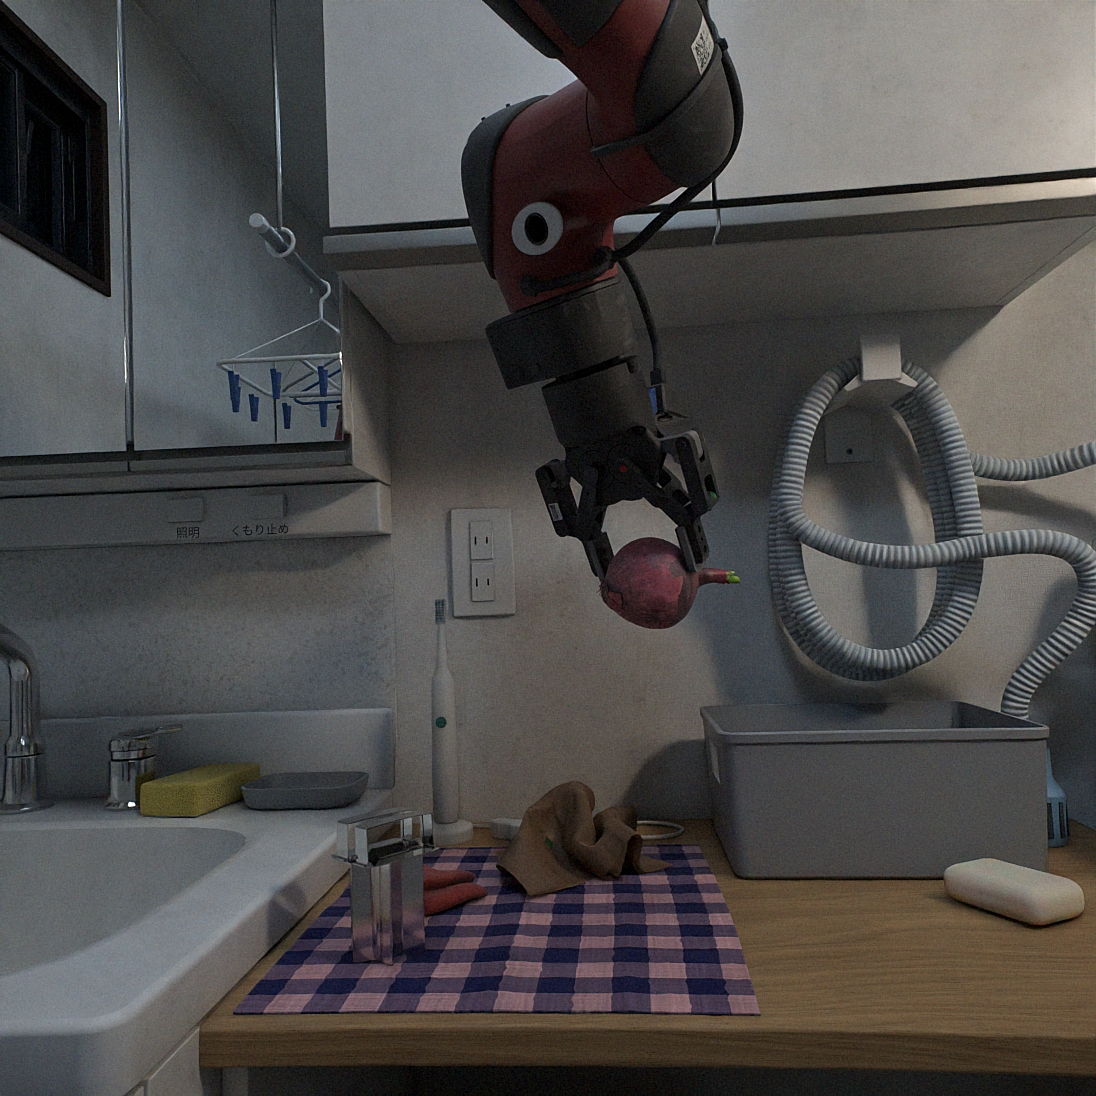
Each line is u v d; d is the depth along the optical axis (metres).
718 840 0.854
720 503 0.969
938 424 0.853
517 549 0.984
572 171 0.550
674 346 0.983
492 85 0.768
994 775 0.717
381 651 0.985
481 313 0.913
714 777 0.838
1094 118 0.725
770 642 0.955
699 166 0.529
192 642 1.003
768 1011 0.505
